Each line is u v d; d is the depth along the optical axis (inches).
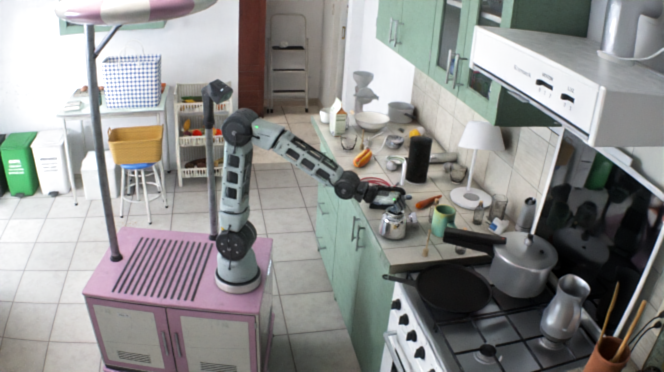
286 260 128.95
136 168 132.00
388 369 74.61
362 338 91.19
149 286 78.29
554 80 42.91
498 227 77.45
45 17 137.54
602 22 57.73
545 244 65.85
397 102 123.89
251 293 79.26
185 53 153.98
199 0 60.99
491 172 88.81
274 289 118.34
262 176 169.64
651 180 50.99
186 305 75.36
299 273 124.50
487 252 66.87
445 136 106.82
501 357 55.52
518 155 80.00
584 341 58.30
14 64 140.95
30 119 150.39
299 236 139.17
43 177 145.16
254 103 213.84
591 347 57.19
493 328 60.99
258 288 80.50
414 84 122.19
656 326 47.16
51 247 124.17
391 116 120.27
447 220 75.22
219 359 80.15
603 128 37.90
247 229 77.84
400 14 94.42
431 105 113.04
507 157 83.35
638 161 53.20
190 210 147.32
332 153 102.19
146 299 75.53
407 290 67.04
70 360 90.49
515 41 49.73
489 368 54.75
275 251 132.14
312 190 163.11
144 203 148.88
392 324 72.46
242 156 70.23
